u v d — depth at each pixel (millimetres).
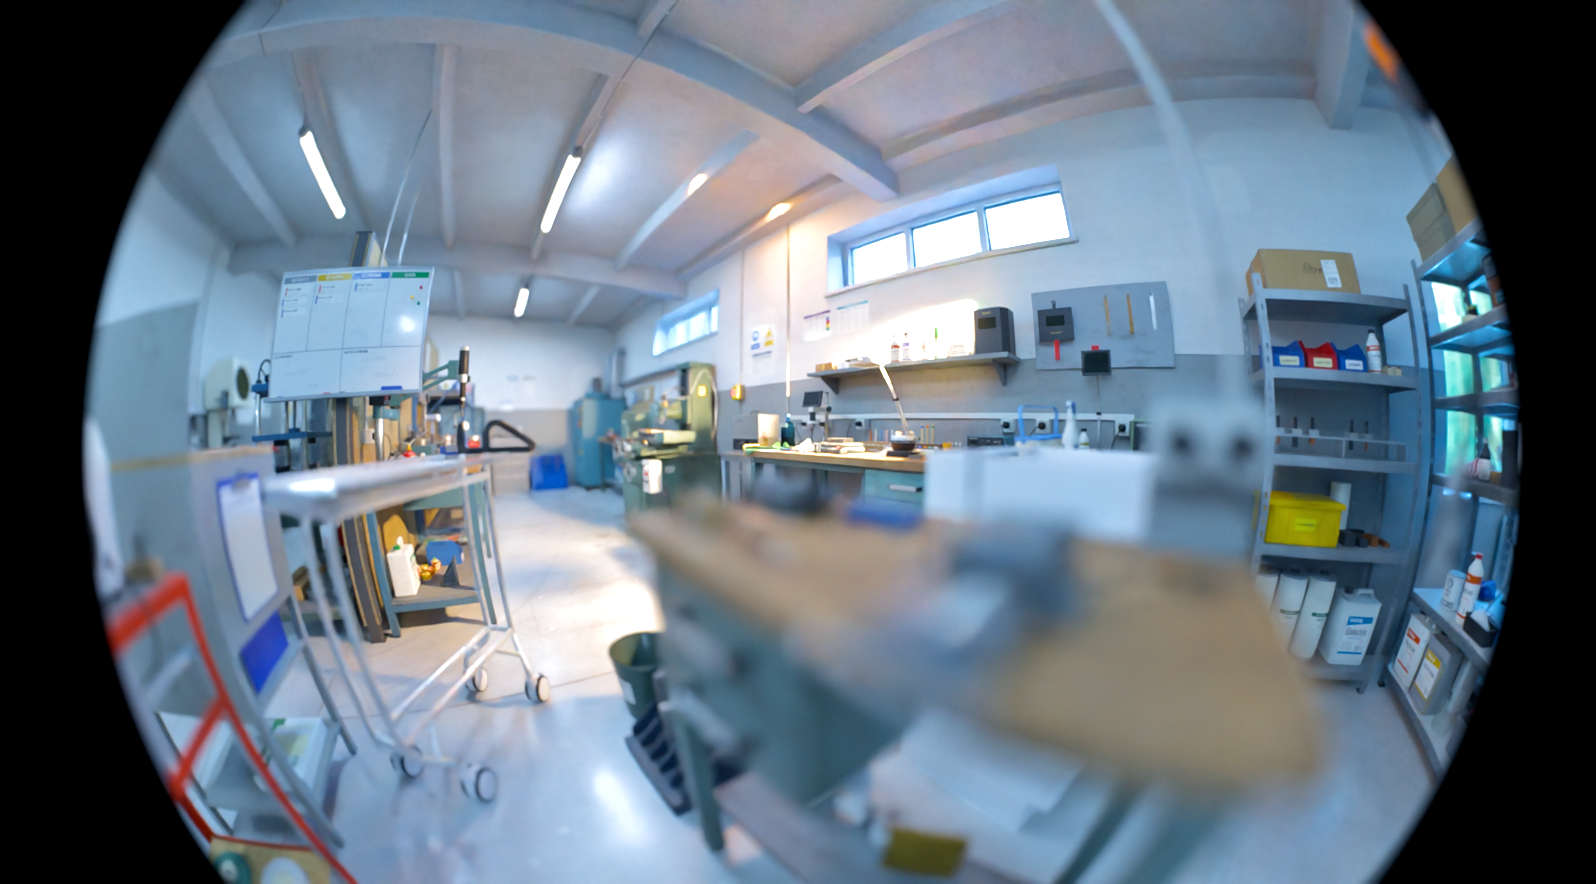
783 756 379
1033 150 1657
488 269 3037
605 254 3794
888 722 458
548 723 1022
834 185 2588
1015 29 1005
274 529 429
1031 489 709
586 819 672
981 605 262
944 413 2291
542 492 5644
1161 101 251
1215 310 1131
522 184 2223
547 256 3431
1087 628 227
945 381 2290
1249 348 1009
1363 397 539
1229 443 256
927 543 470
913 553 434
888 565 399
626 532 595
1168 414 321
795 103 1712
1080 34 885
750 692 415
